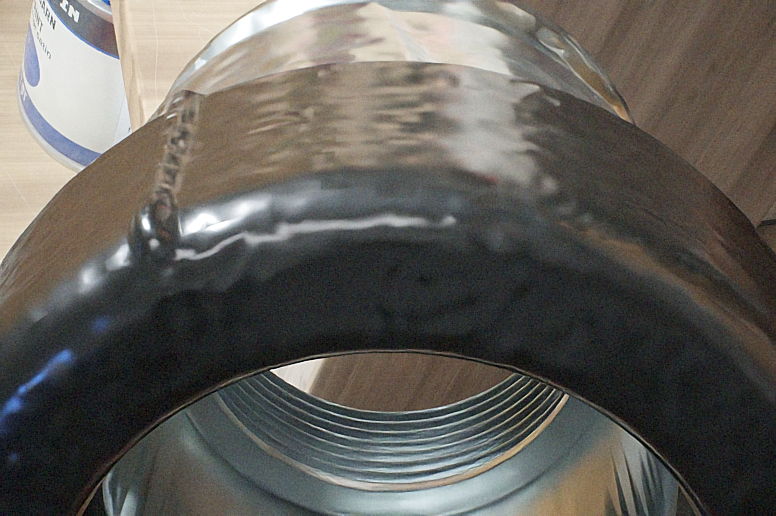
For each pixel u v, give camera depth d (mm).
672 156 140
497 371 479
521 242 118
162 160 127
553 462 191
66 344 120
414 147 123
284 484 192
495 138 126
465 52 169
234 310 119
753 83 395
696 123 404
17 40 1043
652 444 122
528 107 134
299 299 119
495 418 203
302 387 472
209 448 190
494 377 481
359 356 458
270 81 139
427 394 481
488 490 192
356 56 163
